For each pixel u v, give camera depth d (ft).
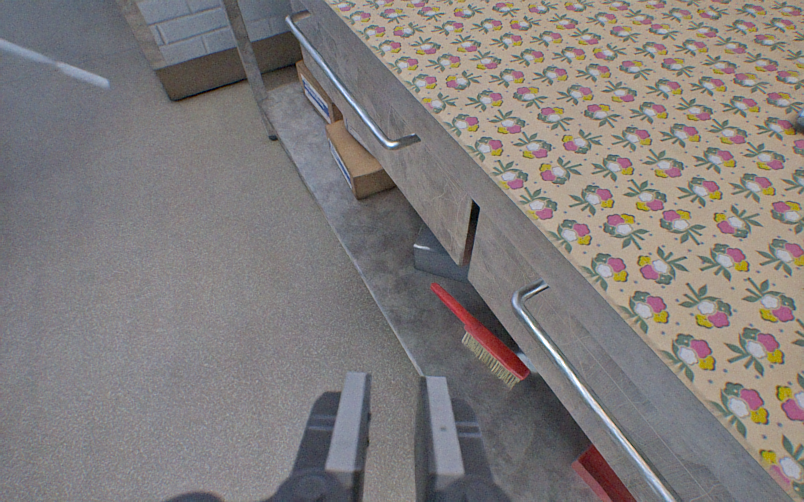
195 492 0.236
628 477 1.119
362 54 1.271
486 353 3.089
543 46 1.183
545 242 0.848
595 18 1.262
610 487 2.683
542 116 1.018
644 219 0.843
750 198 0.871
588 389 0.907
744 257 0.791
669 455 0.928
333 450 0.280
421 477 0.311
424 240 3.359
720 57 1.147
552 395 3.014
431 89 1.079
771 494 0.616
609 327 0.783
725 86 1.077
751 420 0.632
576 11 1.285
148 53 5.244
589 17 1.265
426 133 1.115
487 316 3.357
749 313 0.728
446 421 0.318
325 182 4.166
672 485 0.964
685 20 1.252
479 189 0.993
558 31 1.224
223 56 5.705
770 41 1.187
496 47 1.182
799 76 1.097
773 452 0.608
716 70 1.114
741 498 0.672
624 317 0.726
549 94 1.064
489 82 1.094
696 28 1.227
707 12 1.276
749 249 0.801
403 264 3.632
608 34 1.214
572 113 1.023
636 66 1.127
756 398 0.650
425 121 1.091
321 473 0.256
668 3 1.307
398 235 3.802
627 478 1.126
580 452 2.808
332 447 0.283
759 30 1.219
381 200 4.032
